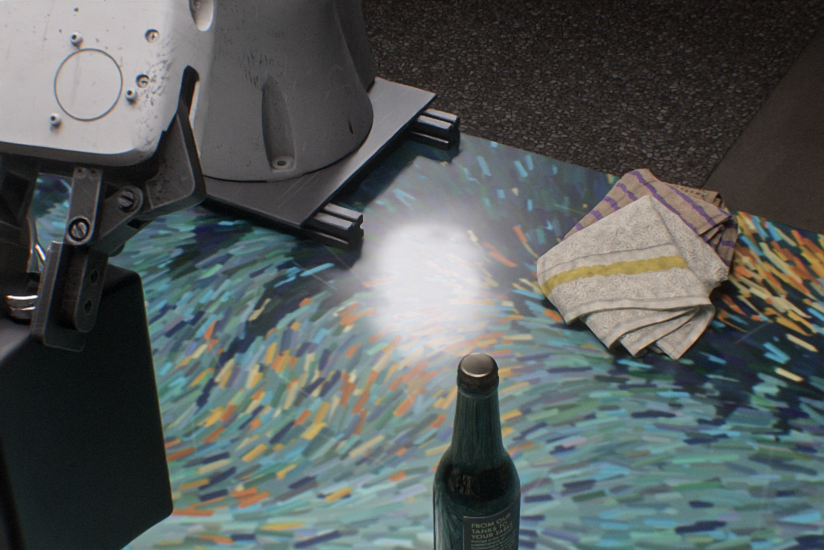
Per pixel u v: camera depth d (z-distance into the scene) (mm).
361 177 1298
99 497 521
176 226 1237
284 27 1167
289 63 1188
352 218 1191
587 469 967
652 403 1023
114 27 450
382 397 1037
